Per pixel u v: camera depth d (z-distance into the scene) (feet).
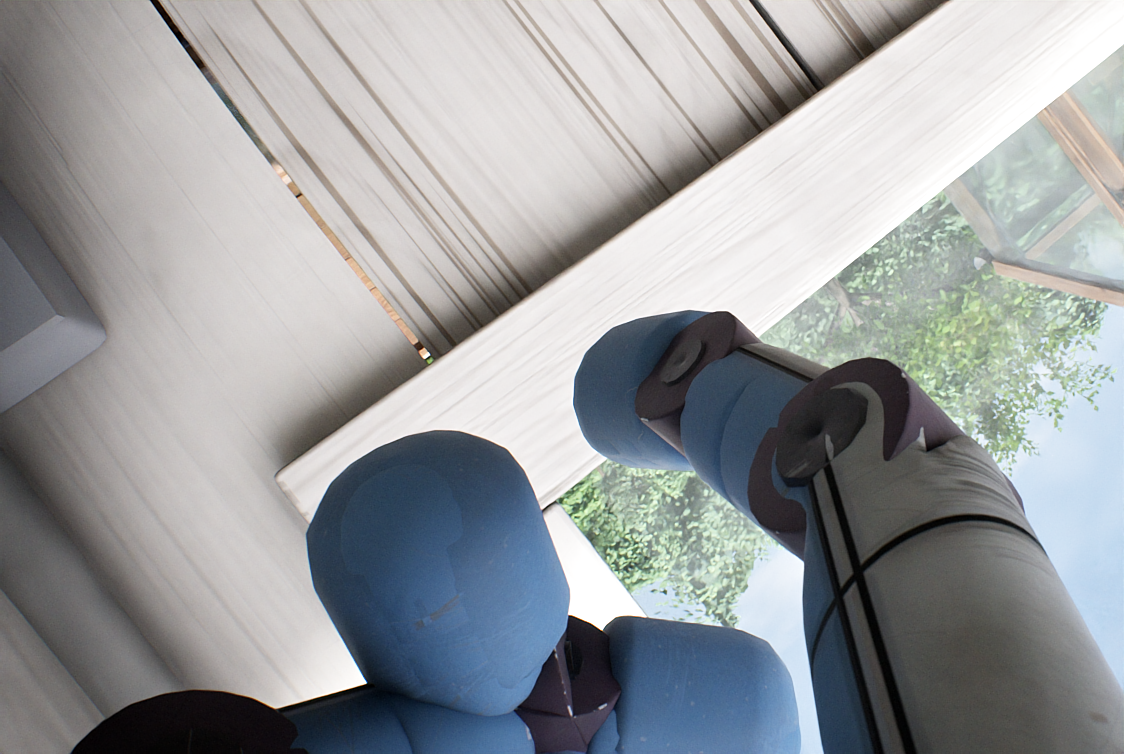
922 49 1.024
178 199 0.834
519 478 0.292
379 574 0.258
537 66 0.954
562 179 0.939
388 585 0.259
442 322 0.882
